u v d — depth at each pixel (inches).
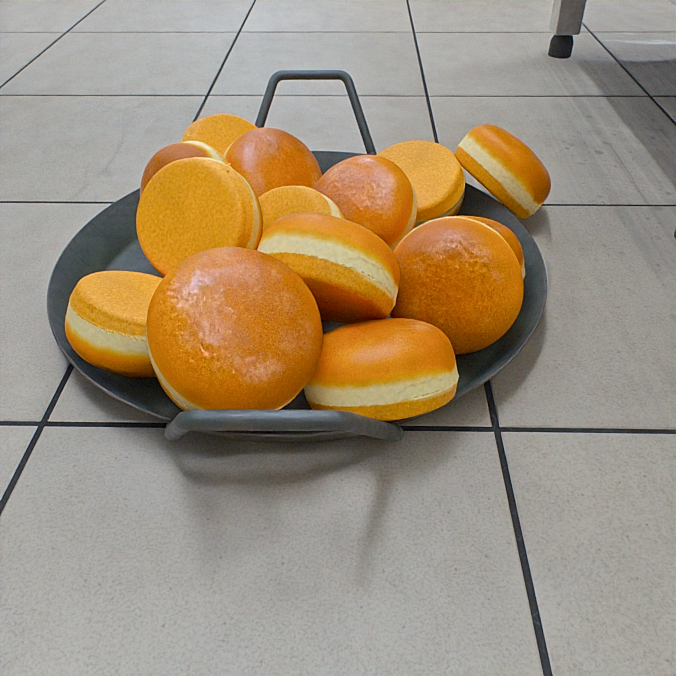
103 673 12.62
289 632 13.21
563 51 40.49
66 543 14.80
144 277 19.41
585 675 12.53
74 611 13.58
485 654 12.84
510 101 35.32
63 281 20.92
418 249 17.79
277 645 13.01
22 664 12.76
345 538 14.85
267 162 22.82
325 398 15.36
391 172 21.44
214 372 13.23
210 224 19.11
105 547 14.72
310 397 15.94
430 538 14.83
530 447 16.84
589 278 22.60
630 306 21.37
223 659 12.81
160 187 19.66
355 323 16.80
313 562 14.39
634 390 18.41
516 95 36.07
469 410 17.90
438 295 17.67
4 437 17.23
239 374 13.36
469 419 17.64
